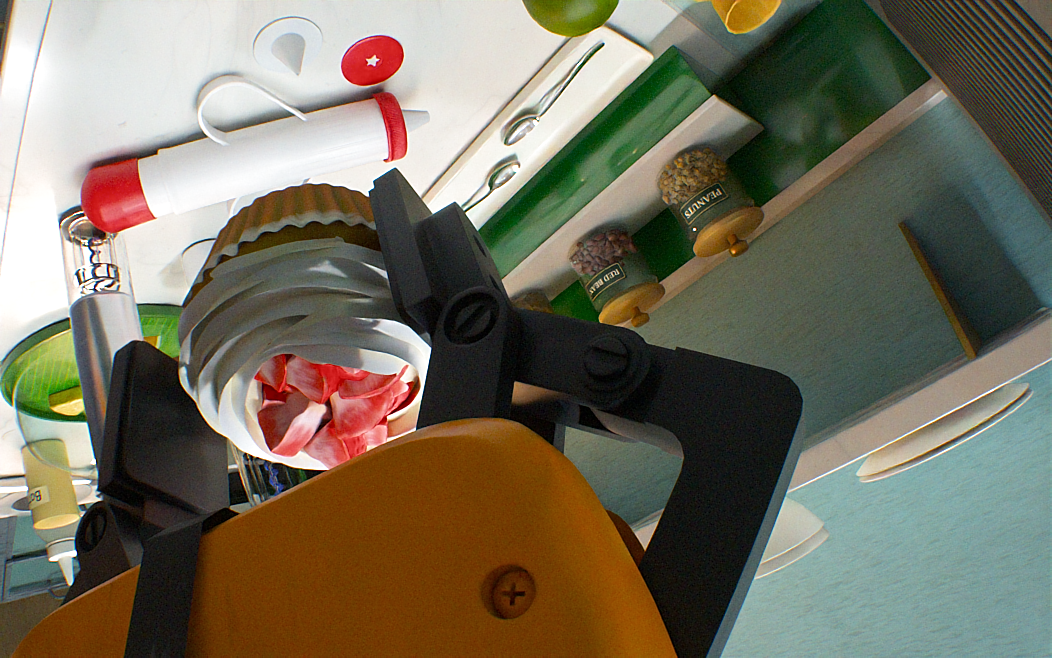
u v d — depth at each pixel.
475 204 0.691
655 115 0.609
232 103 0.435
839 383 0.646
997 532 0.536
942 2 0.289
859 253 0.628
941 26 0.335
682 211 0.622
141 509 0.113
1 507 0.872
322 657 0.060
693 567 0.071
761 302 0.704
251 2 0.367
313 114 0.460
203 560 0.073
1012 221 0.524
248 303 0.117
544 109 0.582
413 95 0.516
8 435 0.697
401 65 0.478
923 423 0.409
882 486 0.614
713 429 0.080
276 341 0.119
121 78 0.368
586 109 0.625
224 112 0.438
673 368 0.087
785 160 0.658
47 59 0.329
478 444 0.067
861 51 0.593
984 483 0.546
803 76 0.637
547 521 0.061
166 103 0.405
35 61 0.326
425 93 0.520
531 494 0.063
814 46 0.626
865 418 0.447
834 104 0.617
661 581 0.072
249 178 0.444
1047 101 0.243
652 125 0.612
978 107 0.411
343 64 0.448
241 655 0.063
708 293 0.749
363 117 0.465
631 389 0.085
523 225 0.727
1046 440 0.508
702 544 0.072
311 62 0.435
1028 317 0.486
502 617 0.059
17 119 0.353
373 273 0.123
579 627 0.054
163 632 0.067
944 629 0.566
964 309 0.558
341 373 0.127
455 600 0.059
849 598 0.635
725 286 0.734
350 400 0.134
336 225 0.127
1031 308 0.516
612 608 0.056
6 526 1.014
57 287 0.513
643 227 0.782
